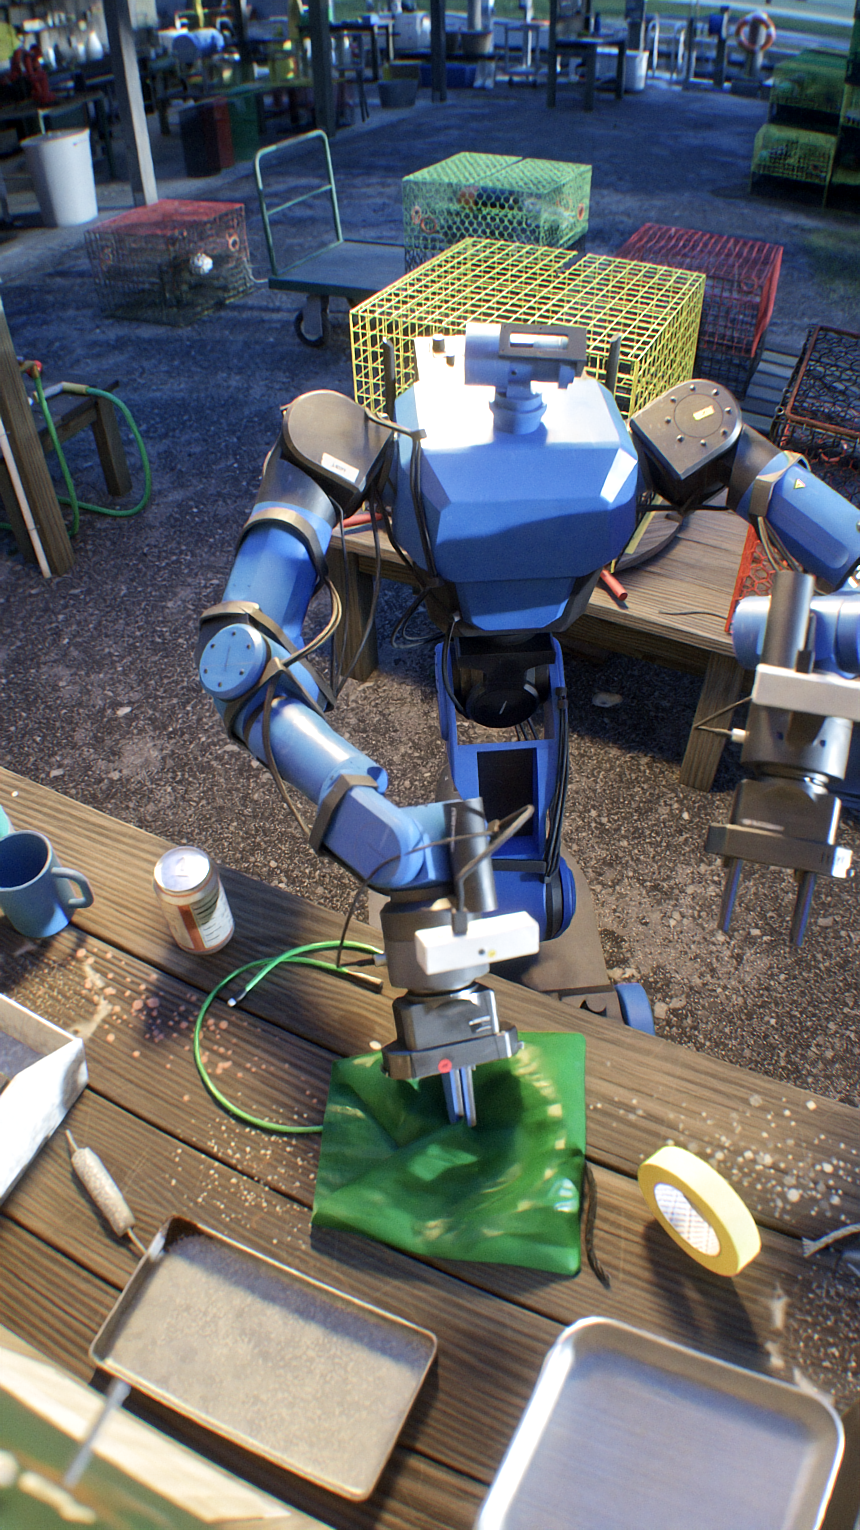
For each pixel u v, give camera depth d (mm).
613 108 9576
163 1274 740
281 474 960
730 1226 660
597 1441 479
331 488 1021
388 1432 651
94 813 1109
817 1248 737
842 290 4956
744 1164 801
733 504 999
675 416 975
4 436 2599
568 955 1794
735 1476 458
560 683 1292
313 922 999
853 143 6263
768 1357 680
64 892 978
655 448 980
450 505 954
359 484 960
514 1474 465
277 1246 763
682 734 2431
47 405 2937
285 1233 771
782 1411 481
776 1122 827
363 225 5771
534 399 928
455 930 689
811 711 628
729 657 1981
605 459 950
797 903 728
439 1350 700
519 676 1239
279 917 1004
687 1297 721
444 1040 784
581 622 2123
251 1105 856
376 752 2408
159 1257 749
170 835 2233
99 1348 683
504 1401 669
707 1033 1846
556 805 1295
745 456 966
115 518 3231
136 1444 475
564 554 1020
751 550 1958
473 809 771
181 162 7736
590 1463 470
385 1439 647
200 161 7701
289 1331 709
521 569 1035
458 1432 652
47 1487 222
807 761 702
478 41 10652
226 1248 757
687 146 7958
